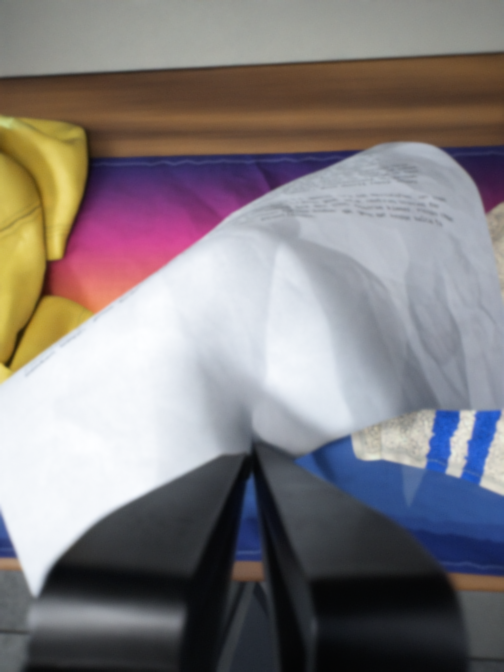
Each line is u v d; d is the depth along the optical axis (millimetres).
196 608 73
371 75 416
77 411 144
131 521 84
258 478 128
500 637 1217
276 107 418
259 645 1033
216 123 421
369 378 143
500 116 399
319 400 143
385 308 163
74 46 447
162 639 64
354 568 71
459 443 341
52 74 445
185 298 148
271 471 114
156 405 138
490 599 1234
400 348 158
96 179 421
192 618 71
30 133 395
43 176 409
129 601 65
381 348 150
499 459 329
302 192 205
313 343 145
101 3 453
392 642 64
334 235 171
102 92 436
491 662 1209
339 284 154
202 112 424
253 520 360
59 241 403
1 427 151
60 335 384
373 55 419
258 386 148
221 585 106
